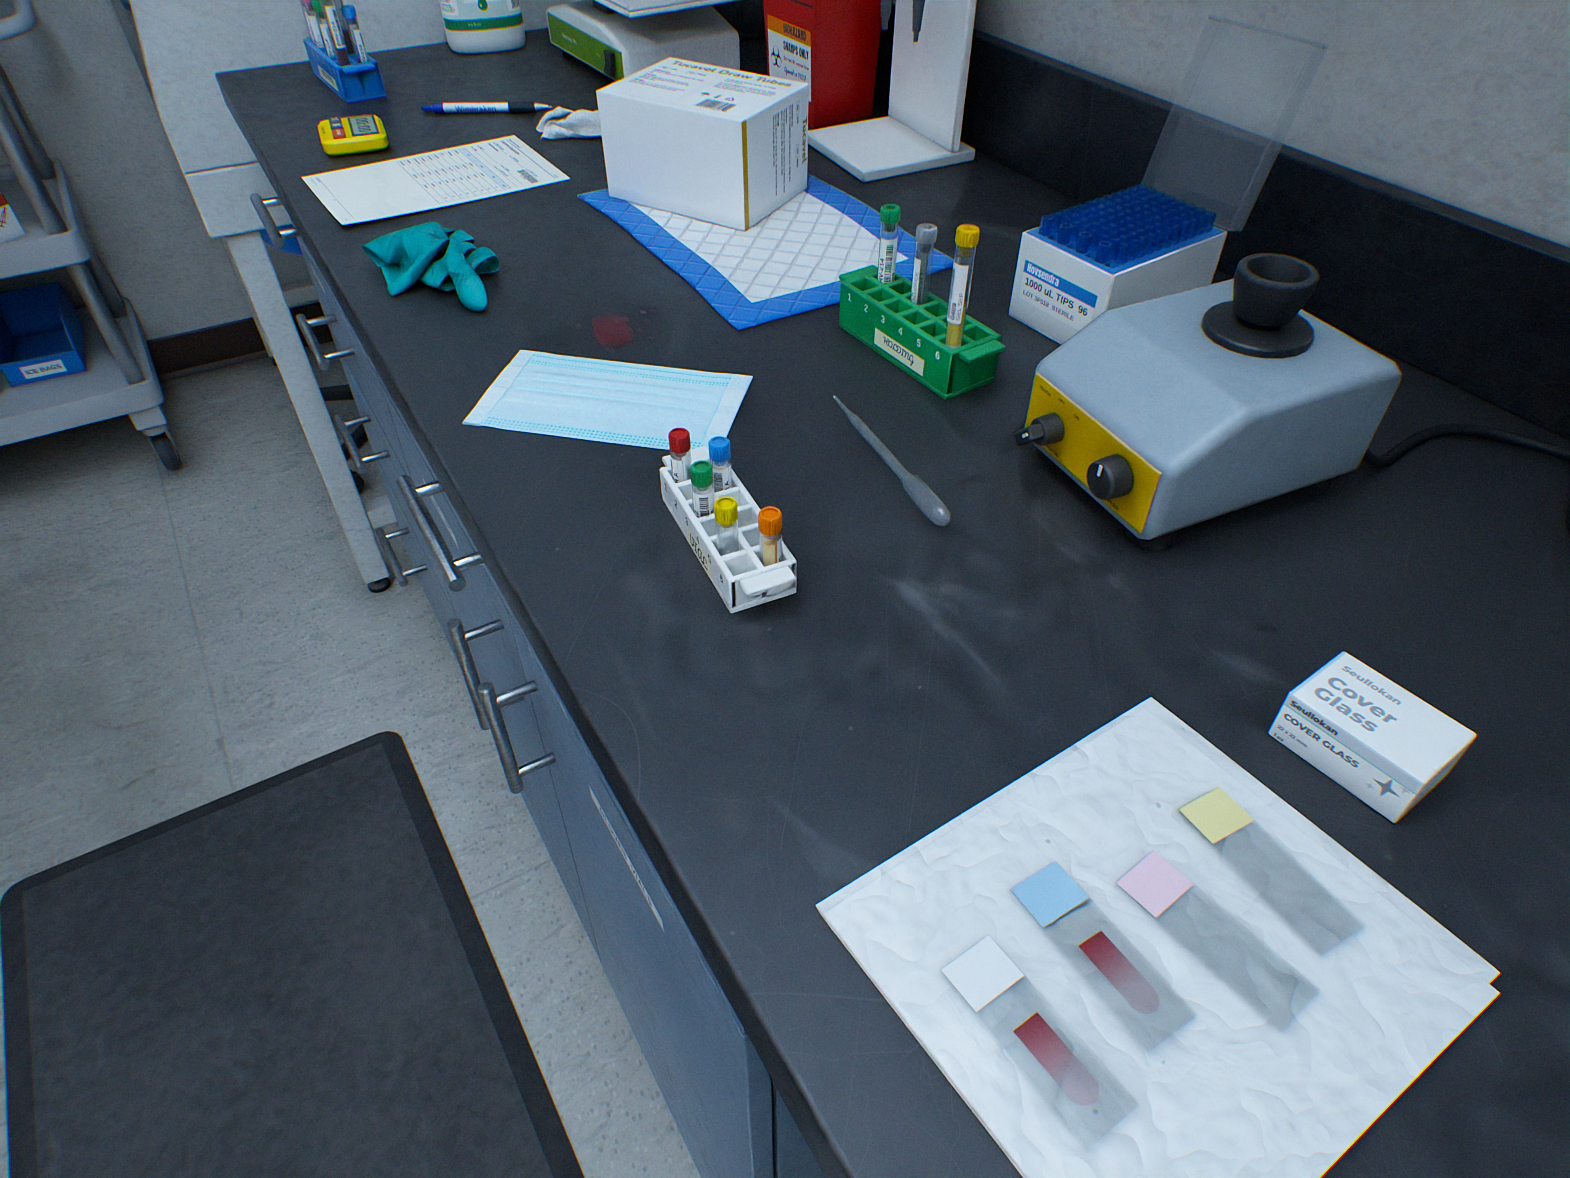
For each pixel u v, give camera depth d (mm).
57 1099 1203
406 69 1212
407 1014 1274
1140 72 853
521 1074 1223
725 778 450
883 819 434
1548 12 600
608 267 827
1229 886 408
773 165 875
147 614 1816
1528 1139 343
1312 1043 362
